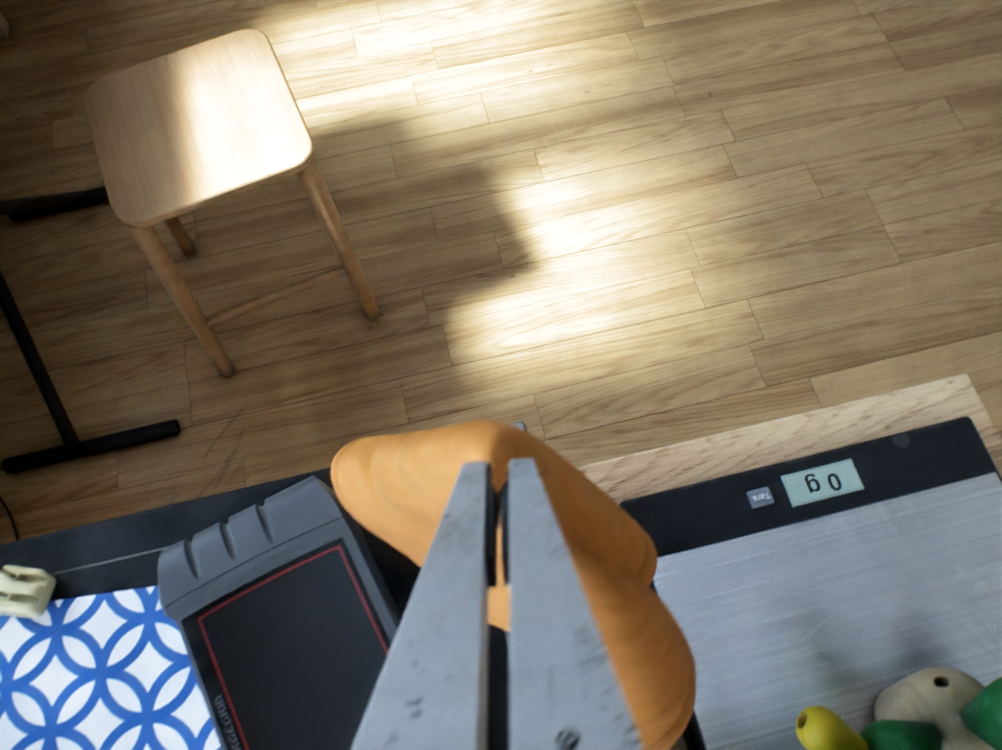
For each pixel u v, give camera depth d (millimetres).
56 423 1455
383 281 1637
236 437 1509
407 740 131
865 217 1656
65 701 473
